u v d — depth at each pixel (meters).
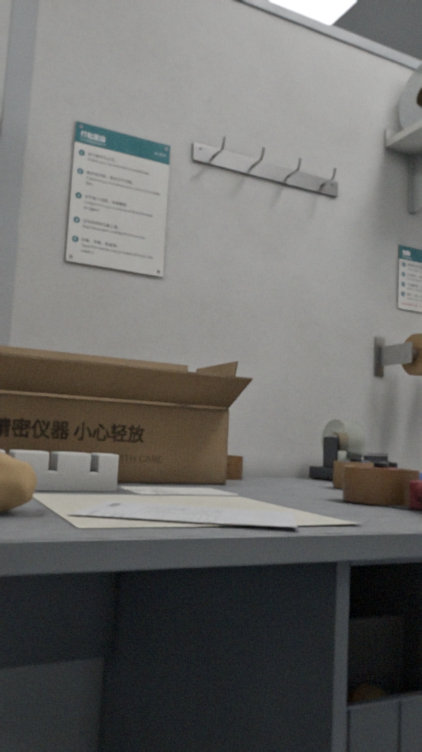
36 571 0.449
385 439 1.608
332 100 1.613
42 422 0.979
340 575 0.629
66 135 1.302
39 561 0.451
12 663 1.132
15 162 1.250
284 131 1.541
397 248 1.673
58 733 1.209
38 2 1.296
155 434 1.058
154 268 1.360
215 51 1.472
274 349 1.483
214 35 1.474
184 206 1.408
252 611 0.764
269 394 1.468
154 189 1.374
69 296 1.280
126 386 1.008
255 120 1.507
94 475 0.844
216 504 0.752
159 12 1.416
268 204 1.505
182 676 0.923
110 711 1.190
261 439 1.450
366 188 1.641
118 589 1.212
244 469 1.426
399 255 1.669
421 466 1.654
